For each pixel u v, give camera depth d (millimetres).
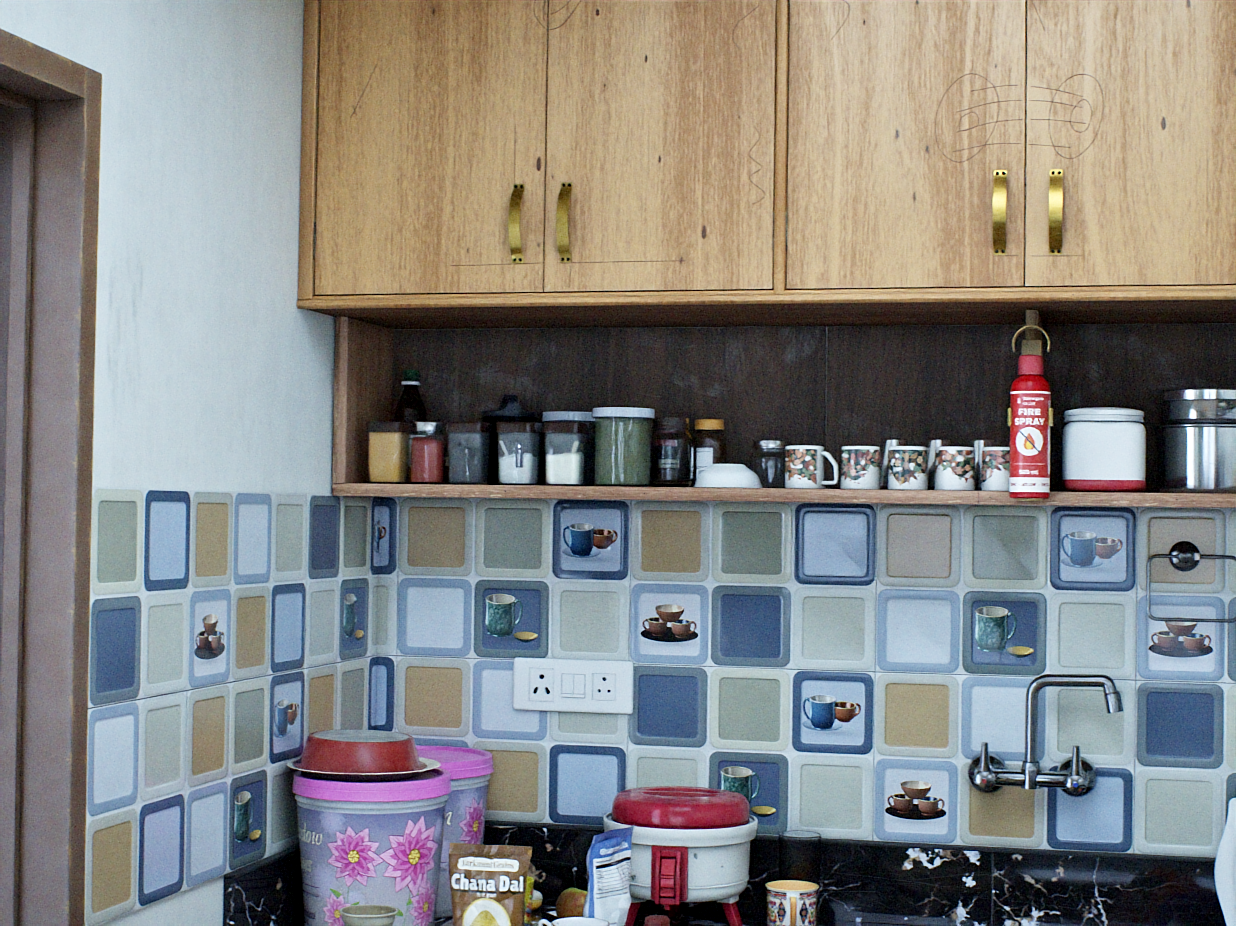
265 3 3248
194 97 2997
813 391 3585
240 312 3167
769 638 3593
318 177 3393
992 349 3511
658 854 3314
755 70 3216
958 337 3526
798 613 3580
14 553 2651
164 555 2904
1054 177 3091
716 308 3314
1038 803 3469
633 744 3647
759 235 3207
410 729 3750
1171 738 3419
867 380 3563
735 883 3372
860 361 3566
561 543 3690
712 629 3617
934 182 3141
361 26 3382
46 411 2659
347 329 3539
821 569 3573
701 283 3228
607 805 3657
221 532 3094
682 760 3625
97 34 2703
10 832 2642
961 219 3130
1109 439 3218
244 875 3148
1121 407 3455
